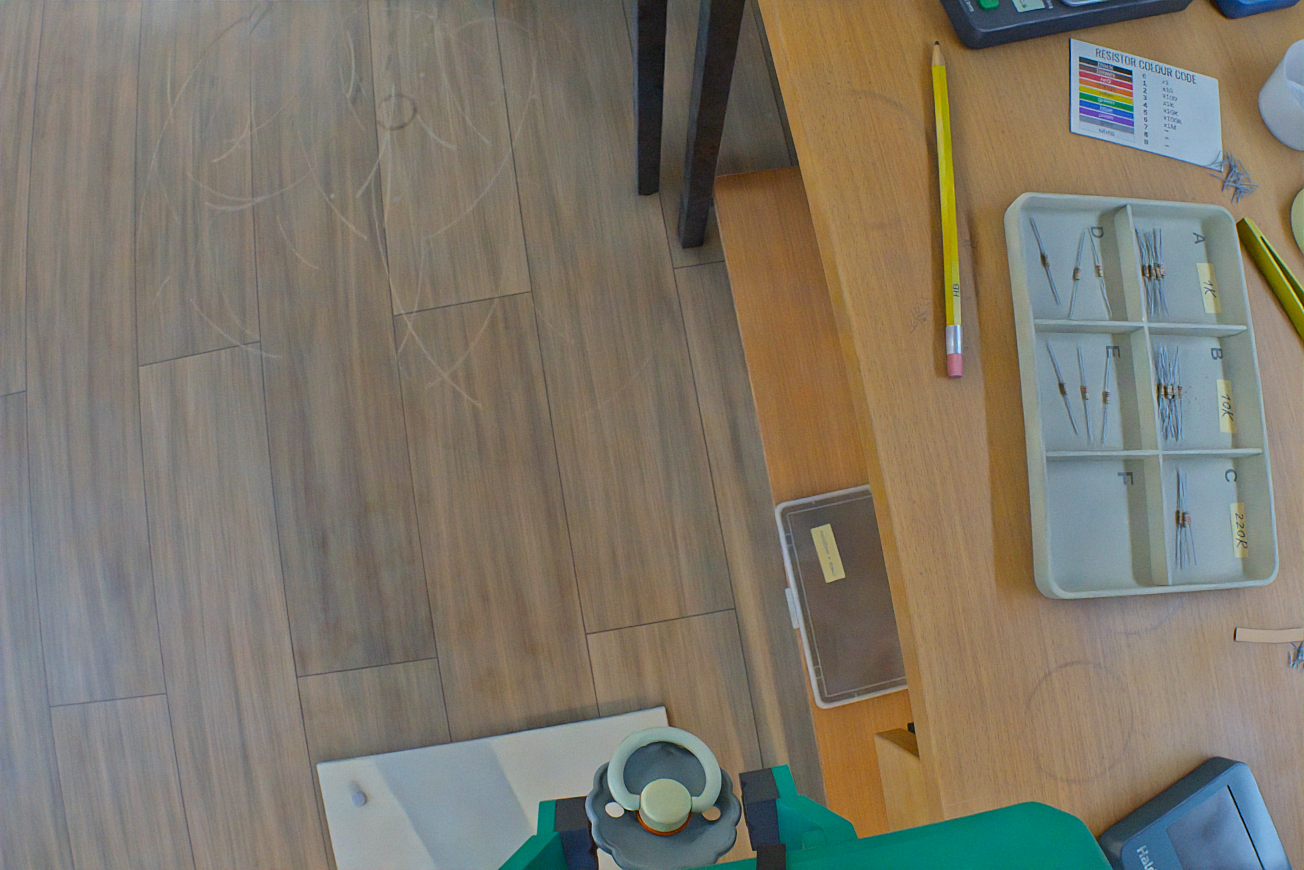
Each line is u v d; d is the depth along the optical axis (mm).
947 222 406
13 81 1238
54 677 1092
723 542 1145
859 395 408
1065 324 388
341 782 1070
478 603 1125
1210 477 392
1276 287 410
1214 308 406
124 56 1246
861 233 411
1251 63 436
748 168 1229
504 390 1170
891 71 426
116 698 1091
